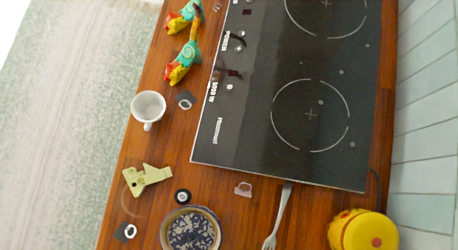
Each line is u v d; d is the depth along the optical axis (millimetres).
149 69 676
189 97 662
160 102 616
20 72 1607
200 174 627
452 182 440
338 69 617
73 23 1679
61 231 1429
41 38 1655
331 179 566
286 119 590
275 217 611
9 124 1541
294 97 601
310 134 585
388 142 651
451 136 462
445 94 496
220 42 653
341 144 582
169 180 623
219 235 496
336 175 568
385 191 627
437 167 483
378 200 616
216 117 605
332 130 587
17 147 1515
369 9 652
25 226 1427
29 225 1429
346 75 614
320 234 605
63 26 1674
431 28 568
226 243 598
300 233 605
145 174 597
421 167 527
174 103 660
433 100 527
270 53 621
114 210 606
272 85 605
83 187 1479
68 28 1673
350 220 521
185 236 479
